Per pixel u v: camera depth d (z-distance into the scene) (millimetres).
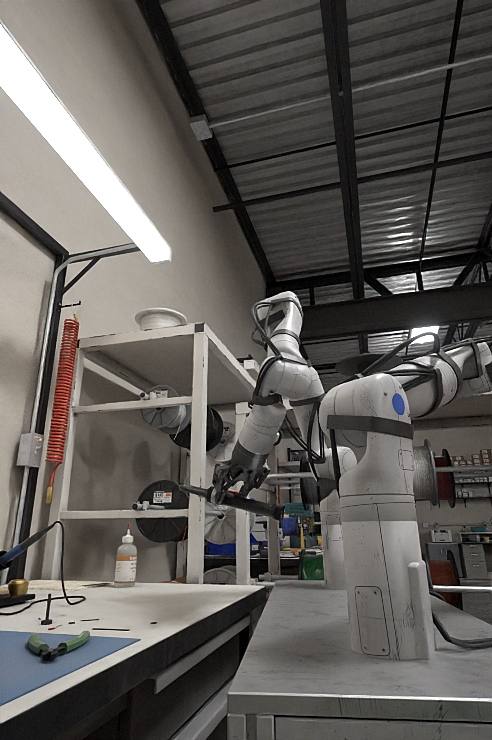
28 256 1631
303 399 1126
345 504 563
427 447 1560
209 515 2226
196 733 750
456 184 4401
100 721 563
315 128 3745
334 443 603
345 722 376
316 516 4932
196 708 822
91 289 2000
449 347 795
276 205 4675
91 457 1880
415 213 4770
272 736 377
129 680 561
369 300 5311
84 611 876
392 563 512
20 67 970
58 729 436
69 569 1681
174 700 744
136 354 1896
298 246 5359
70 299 1846
